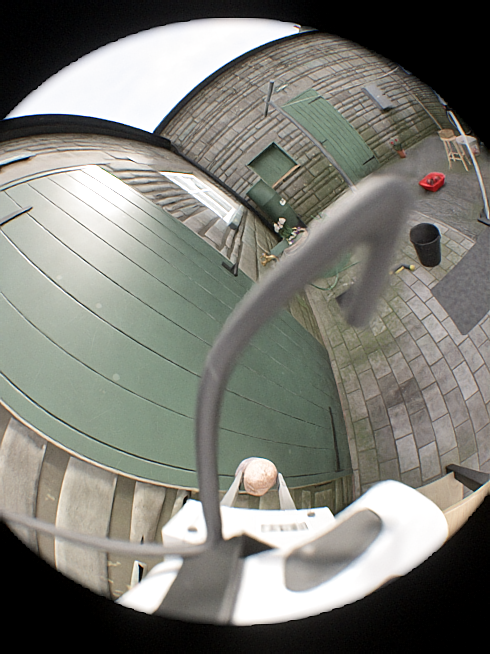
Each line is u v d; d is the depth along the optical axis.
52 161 0.324
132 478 0.203
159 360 0.376
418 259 0.949
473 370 0.357
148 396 0.314
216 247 0.942
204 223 1.021
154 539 0.136
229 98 1.490
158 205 0.748
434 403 0.509
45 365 0.195
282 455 0.445
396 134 1.208
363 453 0.690
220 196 2.323
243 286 0.873
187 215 0.936
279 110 0.826
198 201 1.249
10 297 0.172
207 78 1.083
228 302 0.703
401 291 1.014
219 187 2.522
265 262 1.321
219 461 0.323
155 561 0.095
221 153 2.306
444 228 0.733
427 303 0.790
